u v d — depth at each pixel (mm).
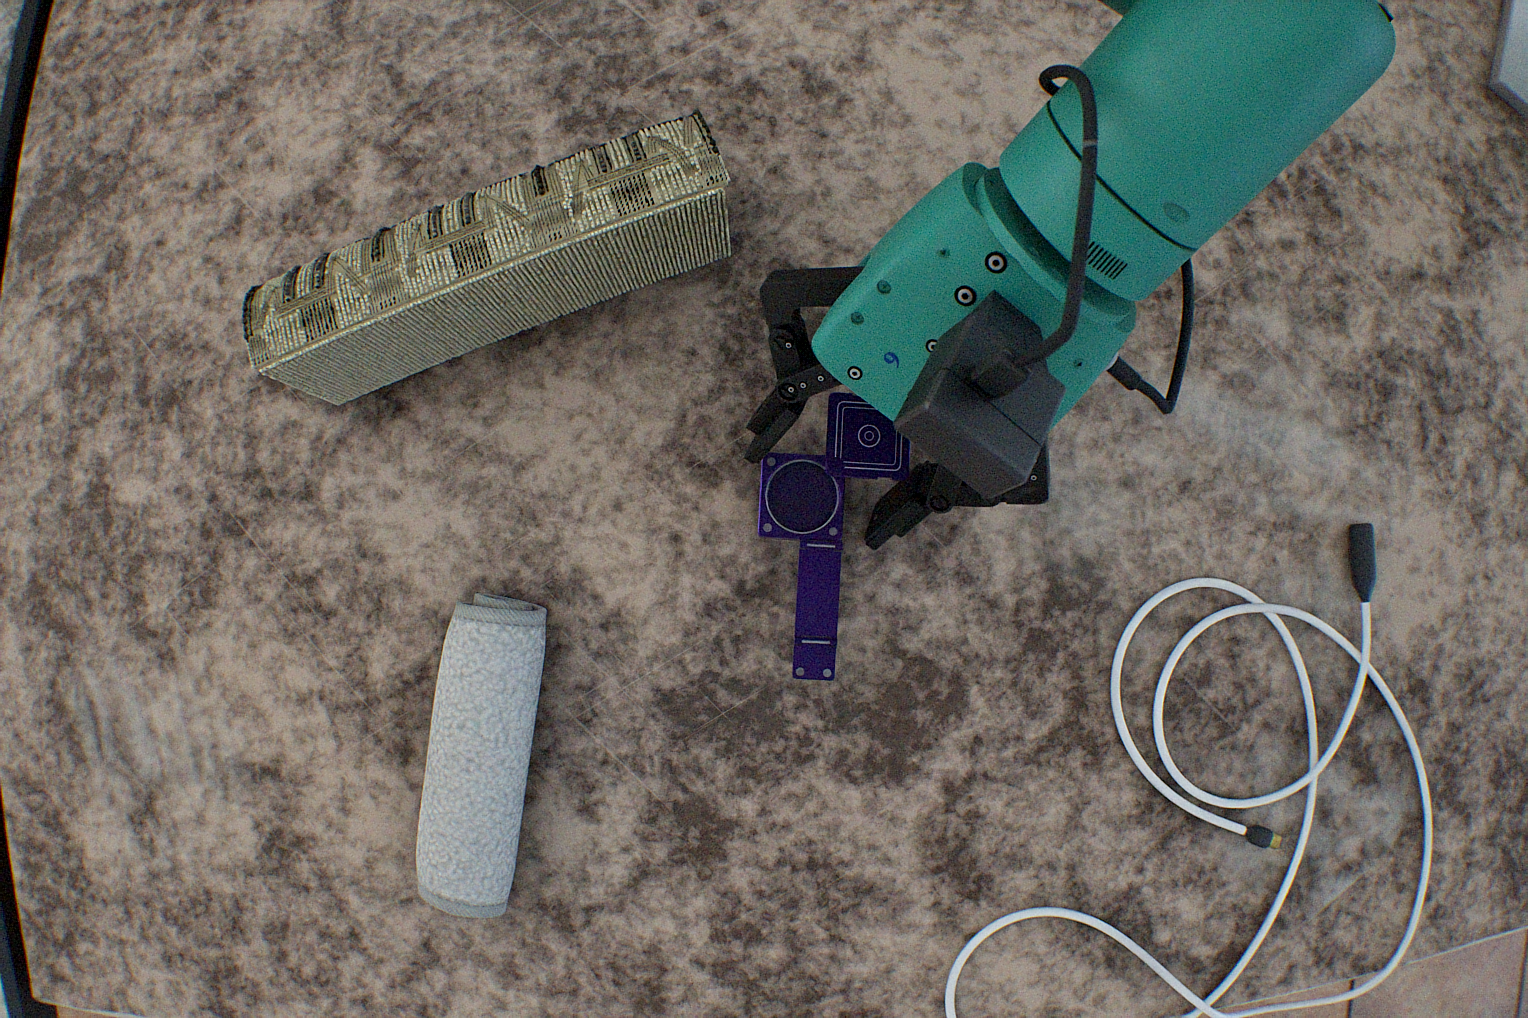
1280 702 460
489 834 417
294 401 468
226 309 471
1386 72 482
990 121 478
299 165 476
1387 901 453
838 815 457
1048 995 451
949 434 282
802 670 435
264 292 386
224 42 481
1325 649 462
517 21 481
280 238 474
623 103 478
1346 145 479
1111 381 470
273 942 452
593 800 457
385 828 456
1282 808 457
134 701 459
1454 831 456
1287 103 239
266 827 455
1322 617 463
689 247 434
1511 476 468
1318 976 451
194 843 454
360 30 481
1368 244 475
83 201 476
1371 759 458
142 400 468
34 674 459
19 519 464
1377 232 476
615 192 382
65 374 469
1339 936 452
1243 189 268
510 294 412
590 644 462
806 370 389
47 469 466
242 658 461
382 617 462
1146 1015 450
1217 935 453
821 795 458
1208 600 463
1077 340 330
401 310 378
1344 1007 1321
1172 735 459
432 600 463
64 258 473
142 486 466
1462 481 467
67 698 459
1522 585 464
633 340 470
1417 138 480
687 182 381
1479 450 468
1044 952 453
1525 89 468
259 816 456
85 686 459
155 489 466
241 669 460
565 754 459
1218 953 452
